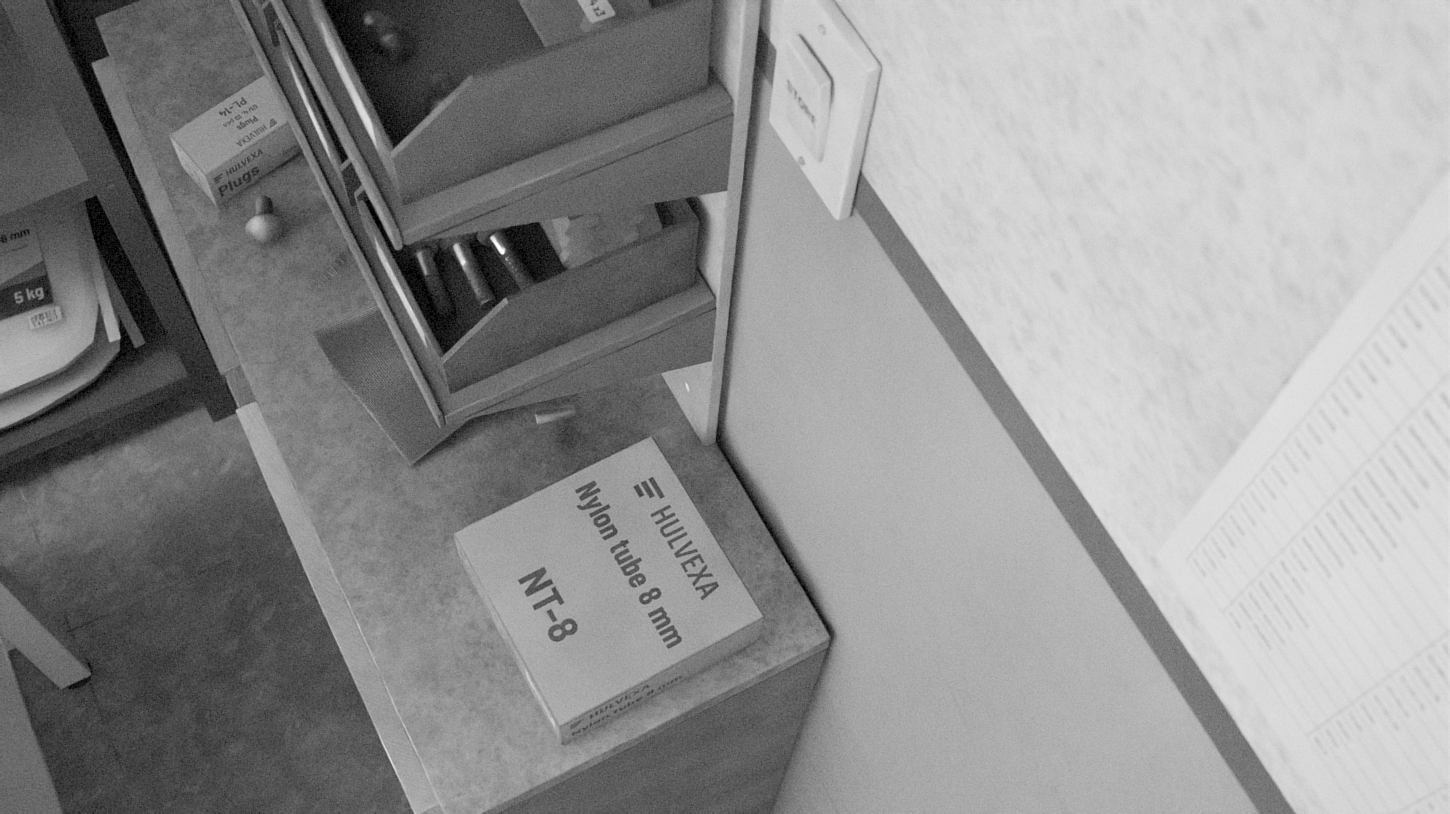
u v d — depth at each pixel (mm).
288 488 1183
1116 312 587
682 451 1186
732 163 867
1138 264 559
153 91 1319
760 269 947
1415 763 518
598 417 1196
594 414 1197
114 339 1856
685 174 852
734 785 1401
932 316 745
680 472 1178
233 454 2059
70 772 1850
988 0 577
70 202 1597
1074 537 701
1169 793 718
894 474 882
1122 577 673
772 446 1080
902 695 1043
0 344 1807
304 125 1040
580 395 1203
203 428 2074
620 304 966
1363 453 478
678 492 1115
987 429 740
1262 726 612
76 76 1455
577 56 742
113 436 2062
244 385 1378
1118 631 699
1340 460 491
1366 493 485
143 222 1677
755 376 1048
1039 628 781
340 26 822
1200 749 671
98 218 2068
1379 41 402
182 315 1850
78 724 1879
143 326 1994
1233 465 551
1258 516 549
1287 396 504
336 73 812
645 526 1102
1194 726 667
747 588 1137
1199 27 470
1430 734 503
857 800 1281
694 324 1007
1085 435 651
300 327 1219
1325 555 520
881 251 768
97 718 1884
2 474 2027
